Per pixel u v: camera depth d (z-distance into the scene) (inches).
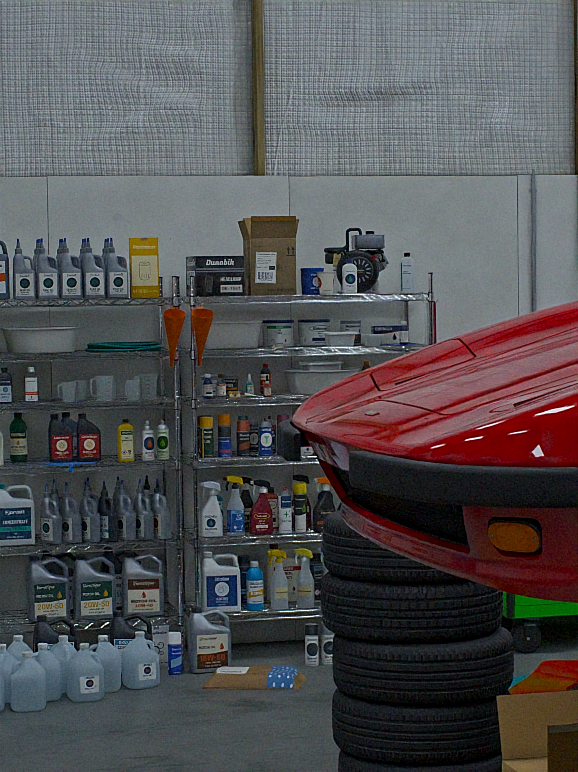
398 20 388.26
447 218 388.38
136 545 377.46
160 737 306.47
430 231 387.72
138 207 374.13
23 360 370.63
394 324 387.01
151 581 361.17
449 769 253.37
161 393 374.72
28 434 371.57
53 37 373.12
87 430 359.91
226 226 378.25
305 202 381.59
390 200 385.50
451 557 152.67
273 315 381.30
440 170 392.33
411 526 163.58
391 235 385.92
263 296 361.08
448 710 253.59
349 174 388.42
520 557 145.06
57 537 356.76
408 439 152.53
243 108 383.03
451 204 388.42
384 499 167.46
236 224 378.68
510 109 395.16
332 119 386.81
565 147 398.72
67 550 374.43
